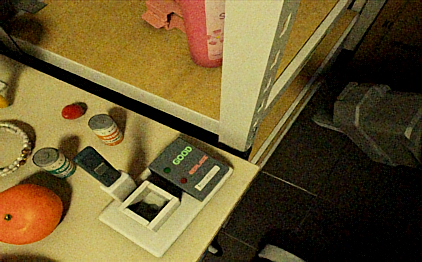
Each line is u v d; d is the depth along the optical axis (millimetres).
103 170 266
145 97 417
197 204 337
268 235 1123
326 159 1274
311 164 1263
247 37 226
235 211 1167
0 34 464
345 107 286
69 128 407
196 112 385
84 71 440
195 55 399
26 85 444
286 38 249
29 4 488
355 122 281
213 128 401
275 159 1276
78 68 440
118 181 296
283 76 414
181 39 448
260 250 1002
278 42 234
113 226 327
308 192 1204
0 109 423
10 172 370
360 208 1170
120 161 382
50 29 461
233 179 368
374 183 1220
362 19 1305
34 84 445
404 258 1076
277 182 1225
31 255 326
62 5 488
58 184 367
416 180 1224
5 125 389
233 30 226
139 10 480
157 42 445
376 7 1230
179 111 404
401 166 1256
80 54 434
